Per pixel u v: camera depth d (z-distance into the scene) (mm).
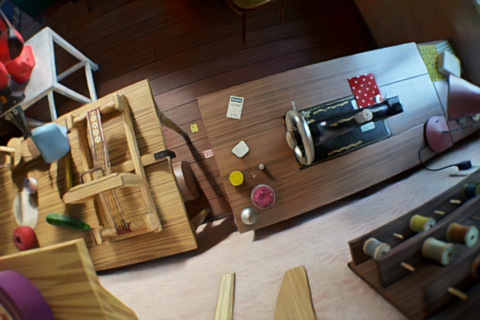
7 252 773
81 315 259
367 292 298
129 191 800
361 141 790
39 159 811
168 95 1587
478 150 683
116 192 724
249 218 710
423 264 269
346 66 815
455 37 862
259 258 610
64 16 1662
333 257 464
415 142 791
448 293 175
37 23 1665
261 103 804
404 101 804
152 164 808
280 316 313
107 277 766
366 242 361
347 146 788
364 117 554
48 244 780
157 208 795
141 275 719
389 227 367
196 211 1521
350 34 1625
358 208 724
